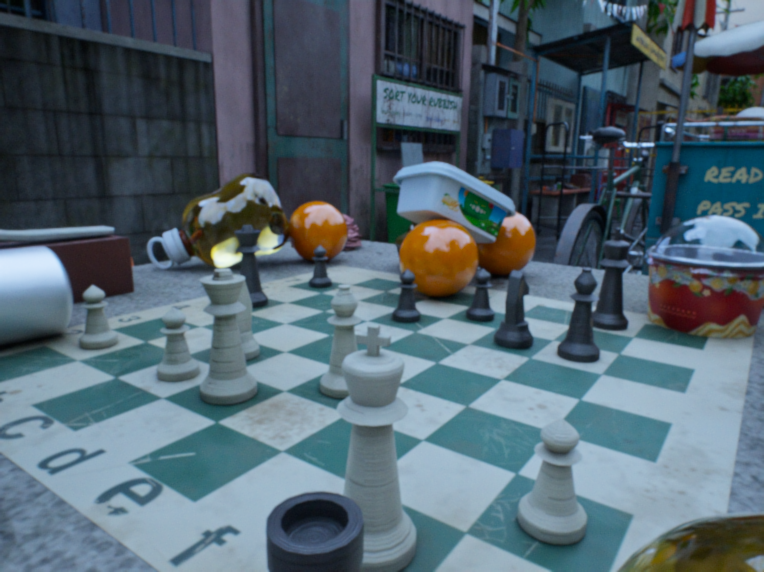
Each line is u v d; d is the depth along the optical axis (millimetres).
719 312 423
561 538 193
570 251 2050
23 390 312
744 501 222
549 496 196
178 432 268
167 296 527
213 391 298
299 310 485
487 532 200
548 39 9016
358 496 178
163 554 186
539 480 200
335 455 250
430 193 525
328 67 4014
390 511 180
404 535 184
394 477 181
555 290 579
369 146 4661
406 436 268
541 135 7897
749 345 413
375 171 4783
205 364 356
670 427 282
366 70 4480
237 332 303
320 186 4133
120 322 442
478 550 191
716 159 1928
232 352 300
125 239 526
